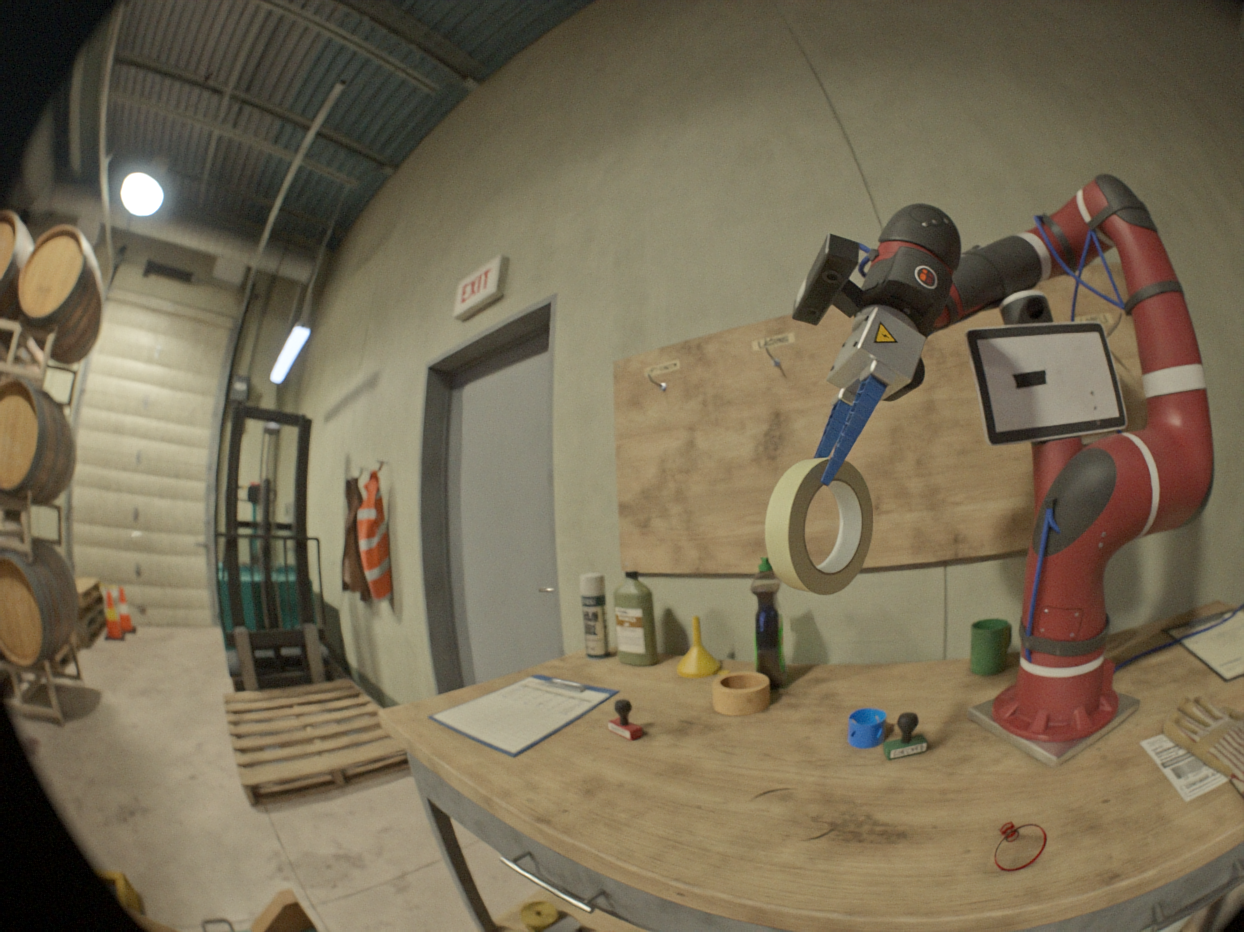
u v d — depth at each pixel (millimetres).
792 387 974
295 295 3719
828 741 506
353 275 3202
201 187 1988
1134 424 559
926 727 475
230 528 1619
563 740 557
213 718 1024
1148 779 146
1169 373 278
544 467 1584
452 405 1988
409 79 1960
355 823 858
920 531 796
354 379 2571
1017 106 699
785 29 1115
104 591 1094
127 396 1651
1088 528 320
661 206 1265
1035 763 292
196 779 518
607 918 577
